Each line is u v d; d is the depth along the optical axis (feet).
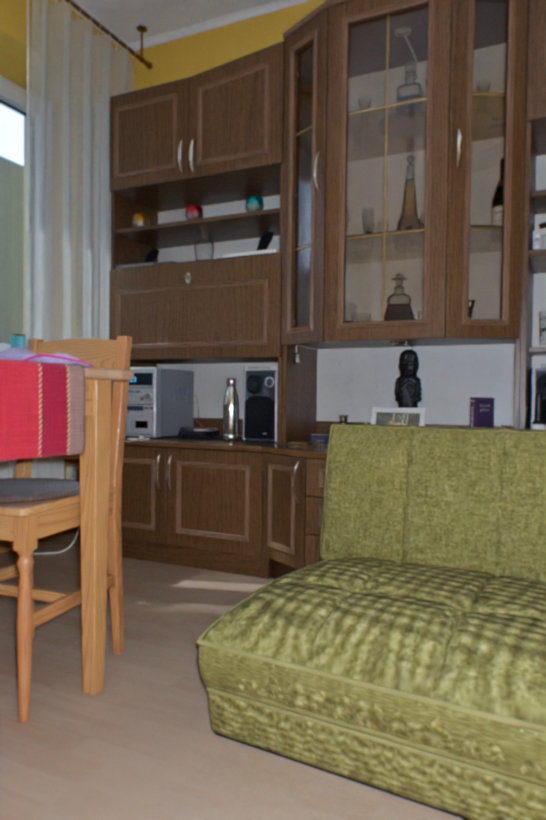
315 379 9.174
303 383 8.770
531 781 3.168
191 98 8.746
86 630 4.746
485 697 3.259
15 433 3.847
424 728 3.366
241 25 9.752
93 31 9.949
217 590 7.367
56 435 4.132
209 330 8.667
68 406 4.213
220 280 8.580
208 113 8.630
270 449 7.647
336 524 5.627
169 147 8.915
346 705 3.586
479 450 5.090
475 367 8.261
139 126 9.137
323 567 4.934
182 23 10.006
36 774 3.753
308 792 3.607
